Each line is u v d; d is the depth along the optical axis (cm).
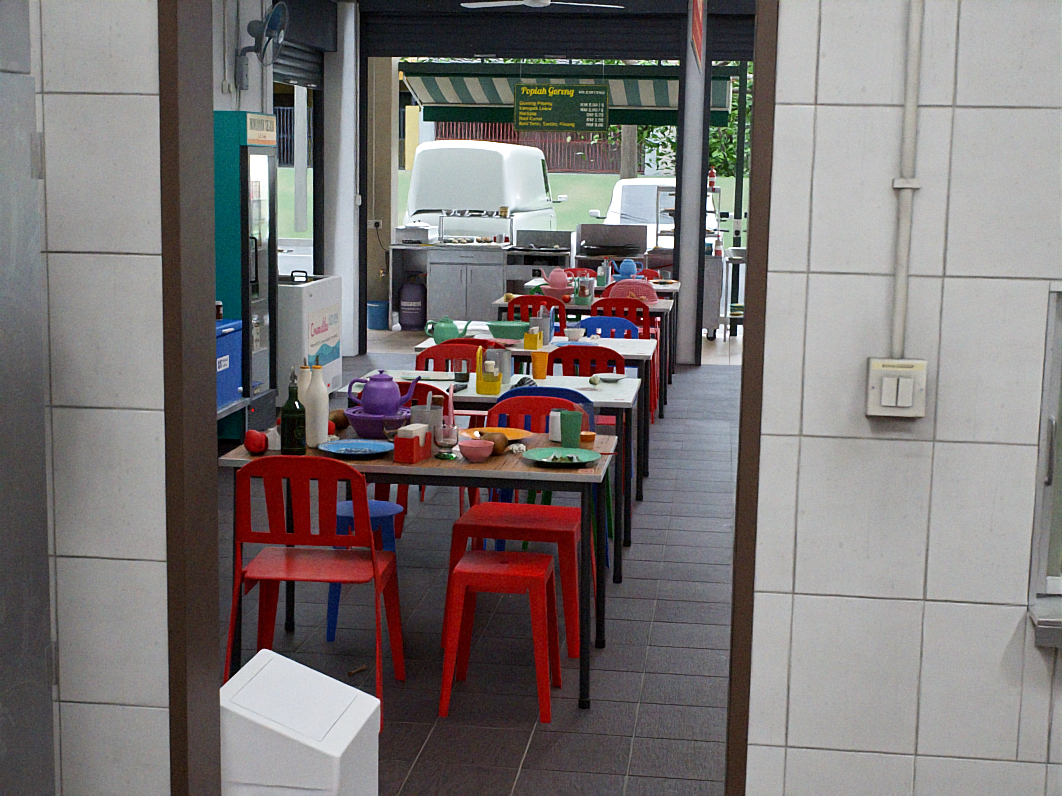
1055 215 231.4
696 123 1311.6
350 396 530.0
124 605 258.6
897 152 232.8
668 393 1166.3
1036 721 242.9
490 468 476.6
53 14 245.4
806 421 240.4
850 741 247.0
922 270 234.9
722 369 1312.8
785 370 239.6
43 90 247.4
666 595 614.3
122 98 246.0
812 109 233.4
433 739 455.6
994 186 231.8
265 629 507.3
